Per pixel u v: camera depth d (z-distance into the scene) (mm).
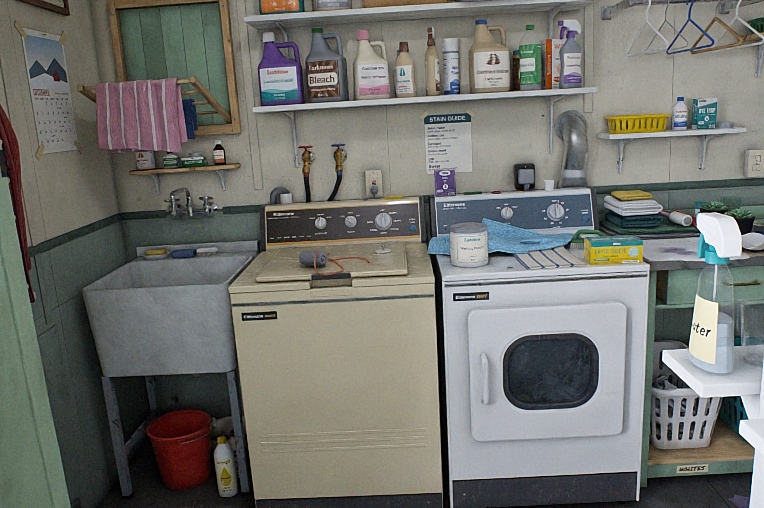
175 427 2711
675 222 2553
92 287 2385
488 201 2613
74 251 2408
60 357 2257
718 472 2370
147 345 2349
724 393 889
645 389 2300
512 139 2718
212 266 2741
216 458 2459
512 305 2107
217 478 2487
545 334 2094
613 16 2596
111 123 2263
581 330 2087
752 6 2574
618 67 2641
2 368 1261
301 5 2466
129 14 2627
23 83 2119
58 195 2312
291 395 2182
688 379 930
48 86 2270
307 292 2097
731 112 2672
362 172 2763
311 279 2142
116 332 2337
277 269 2215
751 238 2292
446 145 2727
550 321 2082
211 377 2994
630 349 2134
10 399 1281
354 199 2788
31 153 2150
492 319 2084
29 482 1327
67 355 2318
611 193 2631
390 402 2180
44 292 2179
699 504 2265
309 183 2778
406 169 2756
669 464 2366
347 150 2743
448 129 2712
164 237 2846
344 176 2768
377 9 2380
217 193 2796
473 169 2750
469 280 2093
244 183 2784
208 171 2775
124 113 2247
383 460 2230
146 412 2994
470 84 2563
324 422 2202
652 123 2563
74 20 2486
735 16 2585
